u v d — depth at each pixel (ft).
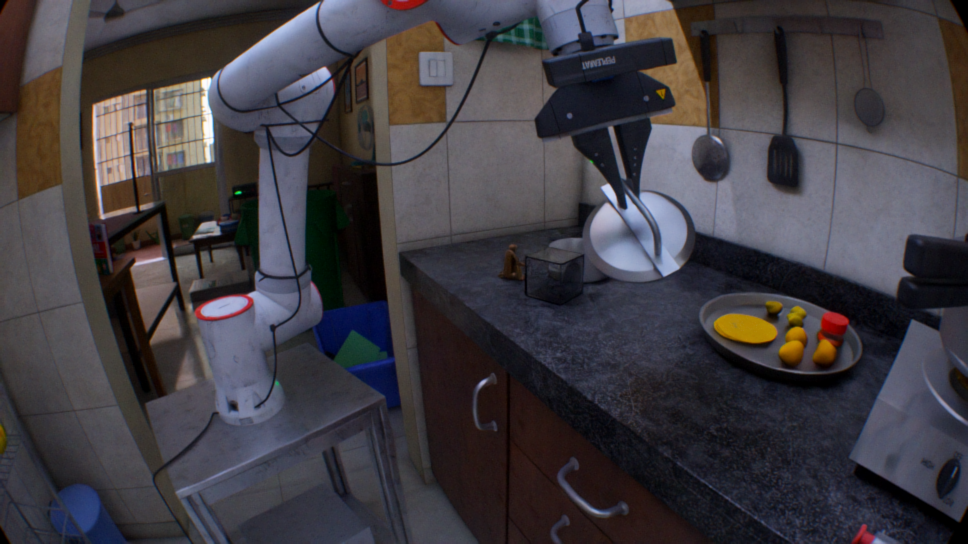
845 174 1.957
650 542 1.470
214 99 1.685
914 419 0.749
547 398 1.905
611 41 1.326
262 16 13.282
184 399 2.497
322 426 2.366
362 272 9.447
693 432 1.358
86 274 2.609
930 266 0.618
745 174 2.685
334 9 1.256
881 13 1.296
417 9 1.142
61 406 2.437
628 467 1.450
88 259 2.682
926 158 1.351
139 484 2.971
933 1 0.780
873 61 1.518
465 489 3.512
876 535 0.603
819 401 1.369
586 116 1.409
